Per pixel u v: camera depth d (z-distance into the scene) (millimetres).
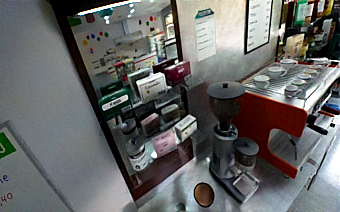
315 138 834
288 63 959
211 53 835
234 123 1064
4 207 525
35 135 535
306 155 767
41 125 536
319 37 1408
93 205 765
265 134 836
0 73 432
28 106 498
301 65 999
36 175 557
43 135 549
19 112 488
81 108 594
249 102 878
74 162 644
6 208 531
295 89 706
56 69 511
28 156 525
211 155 1130
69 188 668
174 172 1000
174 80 609
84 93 583
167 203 905
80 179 683
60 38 490
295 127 660
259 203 751
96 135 660
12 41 426
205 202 819
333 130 965
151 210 894
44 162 579
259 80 852
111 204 825
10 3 397
